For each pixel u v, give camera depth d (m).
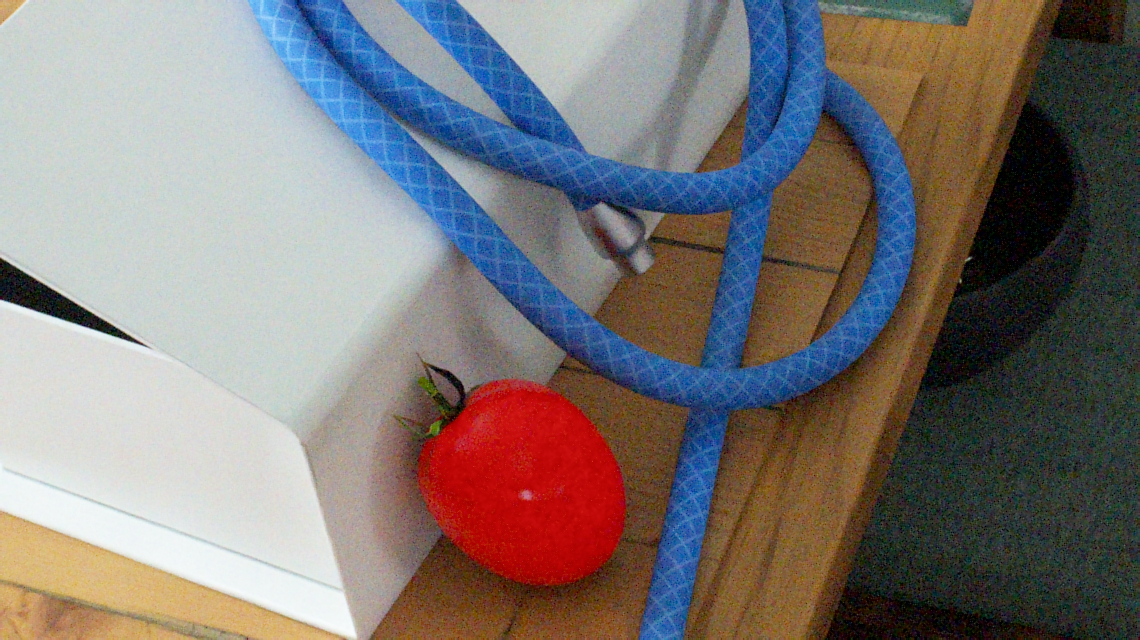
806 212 0.781
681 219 0.786
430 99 0.663
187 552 0.699
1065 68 1.255
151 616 0.686
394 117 0.673
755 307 0.751
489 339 0.690
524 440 0.633
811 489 0.697
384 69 0.666
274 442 0.641
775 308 0.750
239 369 0.611
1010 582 1.012
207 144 0.652
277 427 0.635
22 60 0.654
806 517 0.690
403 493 0.666
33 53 0.656
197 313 0.618
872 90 0.824
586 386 0.734
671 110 0.769
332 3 0.676
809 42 0.760
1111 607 0.996
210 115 0.658
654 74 0.749
